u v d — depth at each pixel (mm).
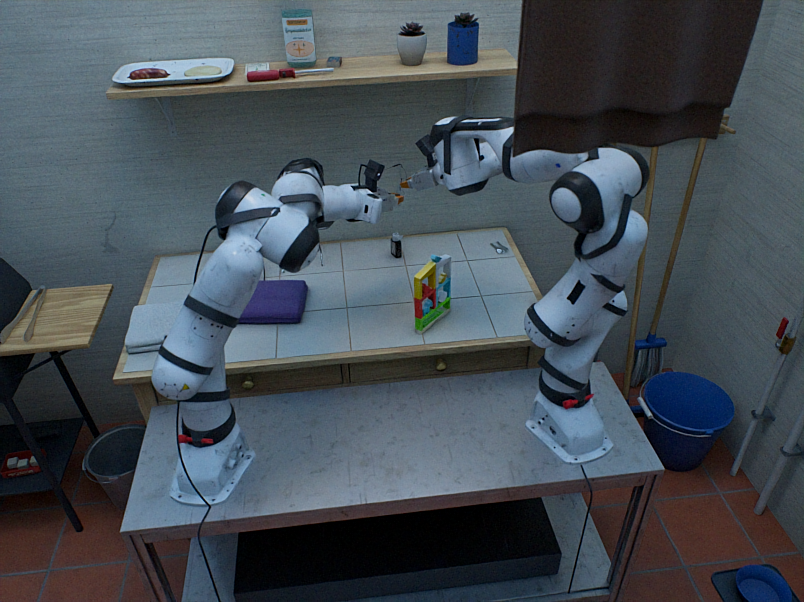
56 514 2267
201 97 1915
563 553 1930
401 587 1821
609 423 1652
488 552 1827
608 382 1774
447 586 1845
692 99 1097
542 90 1048
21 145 1936
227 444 1509
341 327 1841
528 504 1952
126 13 1764
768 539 2118
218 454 1489
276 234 1261
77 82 1852
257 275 1260
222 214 1262
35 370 2419
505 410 1699
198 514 1462
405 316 1875
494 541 1854
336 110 1984
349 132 2028
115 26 1780
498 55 1869
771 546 2097
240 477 1534
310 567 1803
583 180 1187
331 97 1959
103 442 2286
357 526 1906
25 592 2035
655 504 2238
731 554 2078
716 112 1131
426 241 2213
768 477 2202
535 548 1833
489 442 1612
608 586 1848
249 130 1989
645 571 2039
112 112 1911
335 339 1798
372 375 1836
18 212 2056
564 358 1508
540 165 1290
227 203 1258
